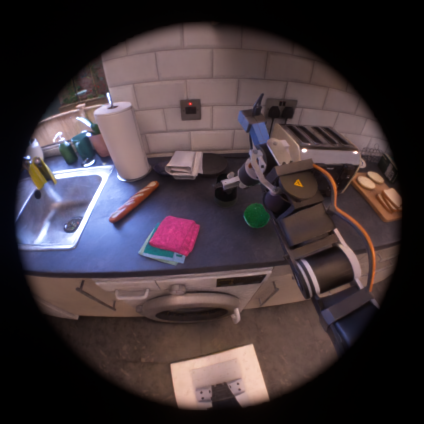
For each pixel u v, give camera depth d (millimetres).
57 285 578
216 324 1137
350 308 172
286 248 252
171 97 658
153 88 624
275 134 680
